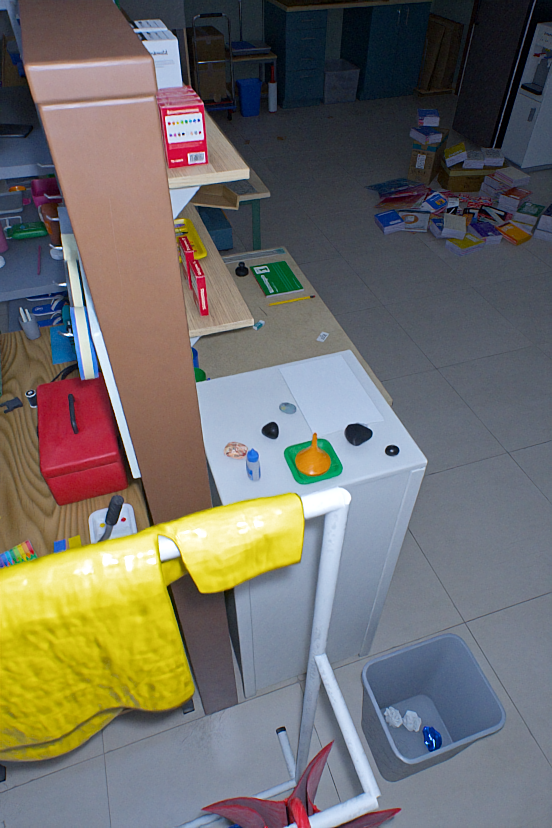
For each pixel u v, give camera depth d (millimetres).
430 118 4073
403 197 4131
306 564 1233
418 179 4405
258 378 1268
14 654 521
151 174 546
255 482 1053
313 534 1152
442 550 2057
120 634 553
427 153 4251
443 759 1515
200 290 1156
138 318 652
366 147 4992
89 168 525
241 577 553
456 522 2145
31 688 572
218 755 1586
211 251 1405
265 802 883
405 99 5989
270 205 4148
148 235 587
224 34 5671
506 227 3786
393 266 3519
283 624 1415
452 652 1506
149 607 539
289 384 1247
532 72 4288
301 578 1272
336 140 5118
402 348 2920
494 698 1361
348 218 3997
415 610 1892
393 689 1595
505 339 2976
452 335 3001
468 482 2284
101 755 1587
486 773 1559
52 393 1380
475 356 2873
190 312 1212
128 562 505
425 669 1575
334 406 1196
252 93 5435
